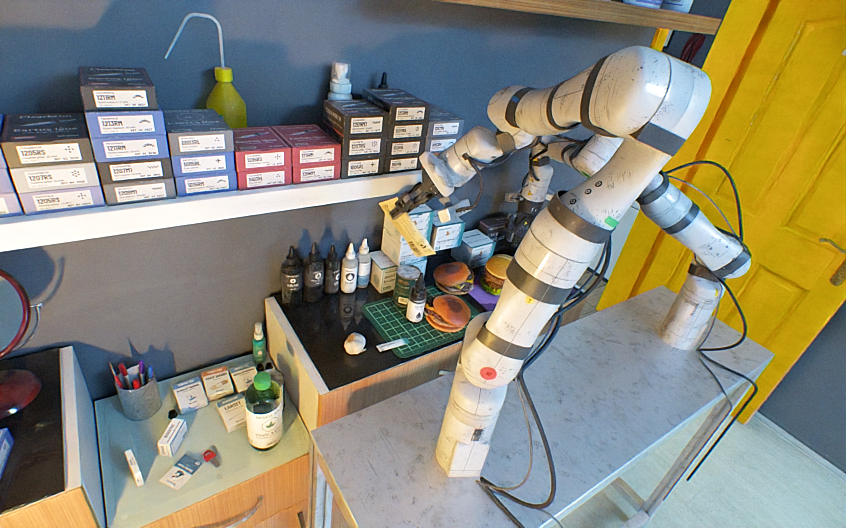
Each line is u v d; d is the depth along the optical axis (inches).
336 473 32.46
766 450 88.62
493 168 59.13
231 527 39.01
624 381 44.42
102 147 26.85
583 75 21.31
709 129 90.52
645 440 38.75
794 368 88.23
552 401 40.97
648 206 42.54
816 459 87.61
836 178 74.23
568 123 23.44
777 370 86.12
